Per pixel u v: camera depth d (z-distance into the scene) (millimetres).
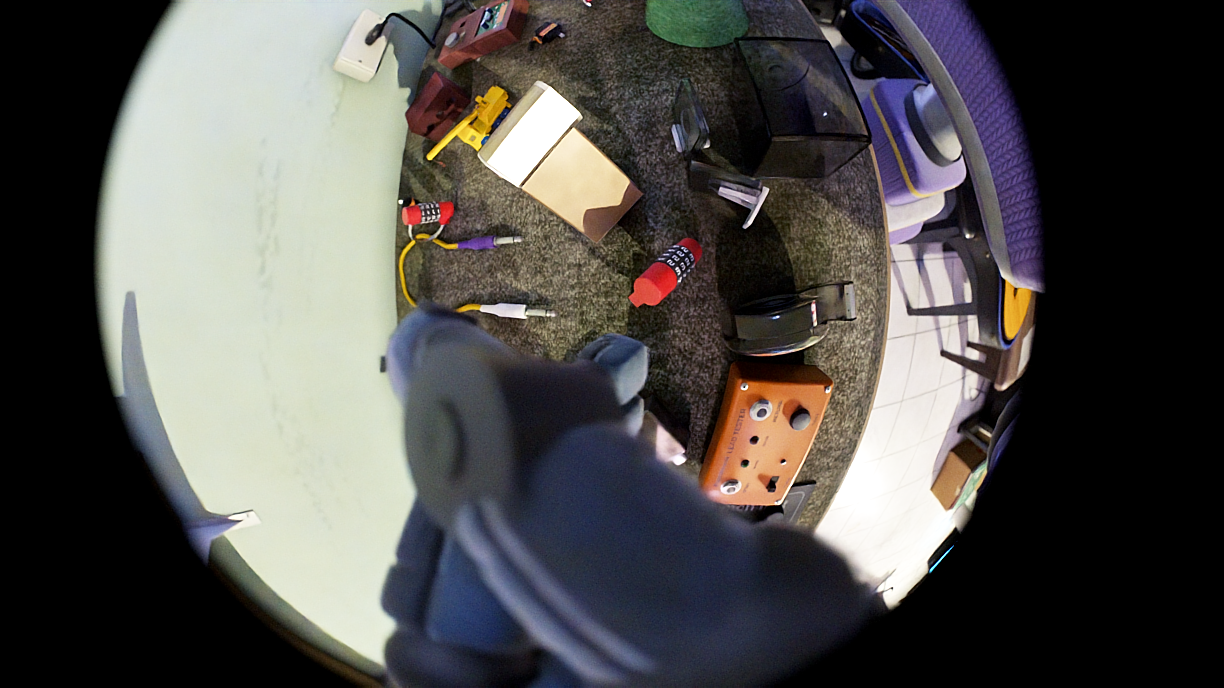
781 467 121
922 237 325
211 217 114
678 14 167
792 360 162
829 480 122
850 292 111
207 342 100
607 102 234
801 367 147
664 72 210
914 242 367
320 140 248
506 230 278
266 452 132
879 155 223
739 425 141
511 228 276
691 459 190
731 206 189
